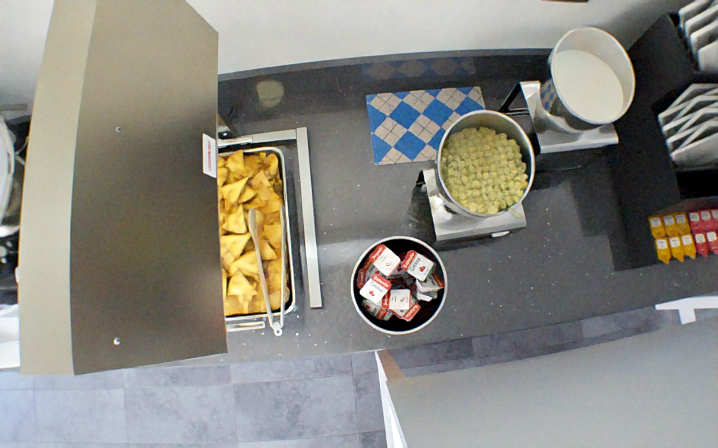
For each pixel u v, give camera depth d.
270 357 0.754
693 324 0.770
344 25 0.690
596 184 0.829
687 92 0.594
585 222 0.810
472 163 0.630
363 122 0.864
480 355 1.648
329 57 0.783
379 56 0.790
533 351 1.647
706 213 0.737
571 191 0.826
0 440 1.553
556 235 0.804
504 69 0.847
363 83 0.862
